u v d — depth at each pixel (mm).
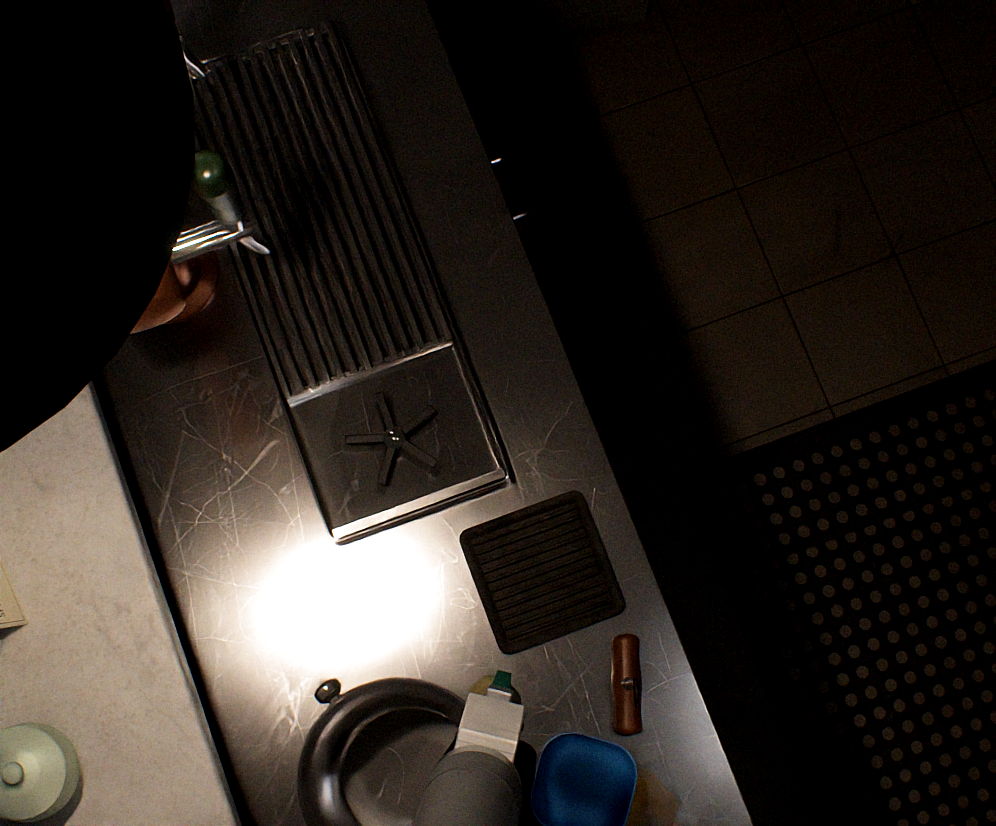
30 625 1532
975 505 2640
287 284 1797
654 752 1697
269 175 1797
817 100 2787
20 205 605
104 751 1509
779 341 2706
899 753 2573
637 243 2742
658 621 1724
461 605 1730
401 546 1743
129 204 646
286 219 1787
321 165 1799
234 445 1767
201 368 1784
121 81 645
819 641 2601
